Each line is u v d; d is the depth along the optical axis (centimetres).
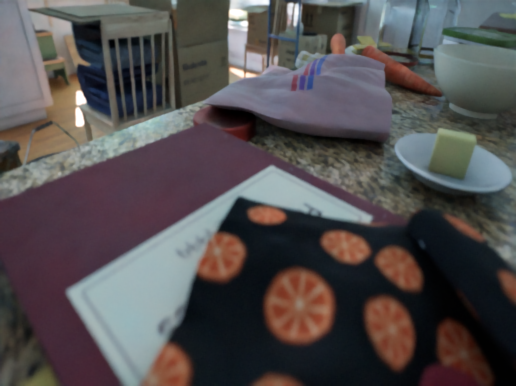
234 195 21.8
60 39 397.5
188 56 190.5
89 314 14.0
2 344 16.0
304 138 37.0
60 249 17.1
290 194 22.1
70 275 15.7
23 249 17.0
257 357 12.0
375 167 32.1
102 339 13.1
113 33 145.6
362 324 12.8
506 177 27.0
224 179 23.4
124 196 21.2
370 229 18.5
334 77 36.6
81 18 143.6
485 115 44.3
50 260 16.5
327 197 22.0
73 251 17.0
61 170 29.3
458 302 16.5
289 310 13.7
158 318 14.0
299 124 35.7
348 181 29.7
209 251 15.4
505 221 25.7
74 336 13.2
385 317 13.3
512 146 37.4
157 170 24.1
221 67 215.8
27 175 28.4
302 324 13.1
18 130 274.3
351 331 12.3
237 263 15.0
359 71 39.3
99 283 15.4
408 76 53.5
